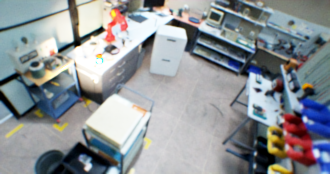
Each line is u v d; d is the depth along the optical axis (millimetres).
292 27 3284
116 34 2717
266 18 3419
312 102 1403
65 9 2044
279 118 1885
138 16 3311
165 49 2908
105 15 2708
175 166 2113
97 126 1372
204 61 4013
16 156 1783
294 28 3279
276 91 2356
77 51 2137
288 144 1351
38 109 2260
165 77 3309
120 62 2408
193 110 2852
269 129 1755
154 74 3307
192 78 3456
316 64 1892
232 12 3419
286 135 1427
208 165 2201
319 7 2951
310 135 1411
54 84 2080
